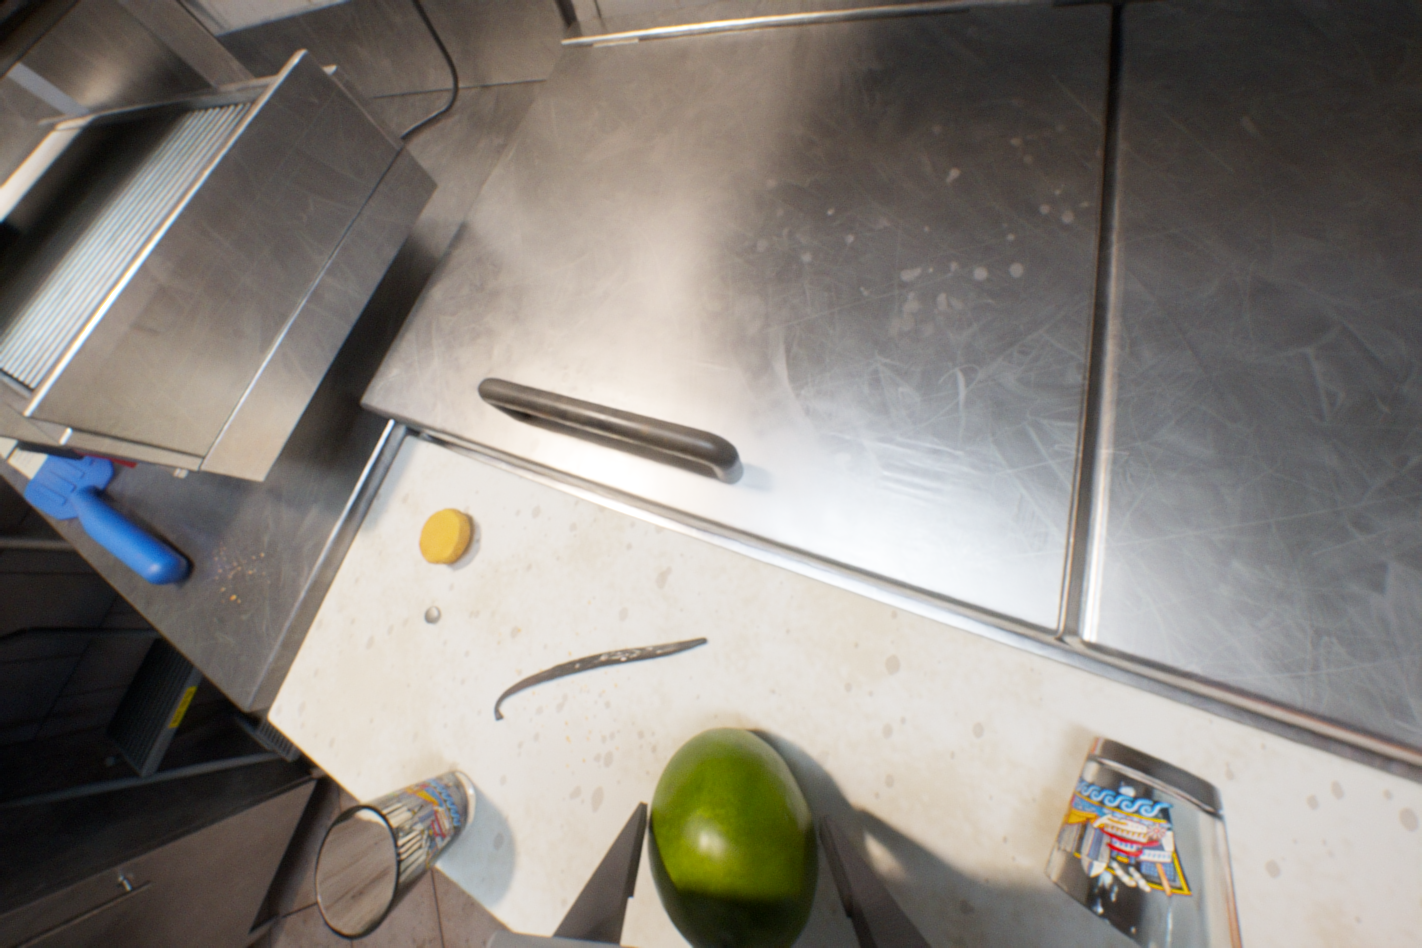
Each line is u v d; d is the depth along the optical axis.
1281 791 0.148
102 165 0.339
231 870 0.885
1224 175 0.185
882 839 0.175
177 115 0.322
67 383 0.179
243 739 1.068
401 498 0.304
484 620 0.256
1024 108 0.225
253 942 1.079
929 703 0.186
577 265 0.274
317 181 0.247
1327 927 0.134
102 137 0.366
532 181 0.317
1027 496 0.165
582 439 0.228
